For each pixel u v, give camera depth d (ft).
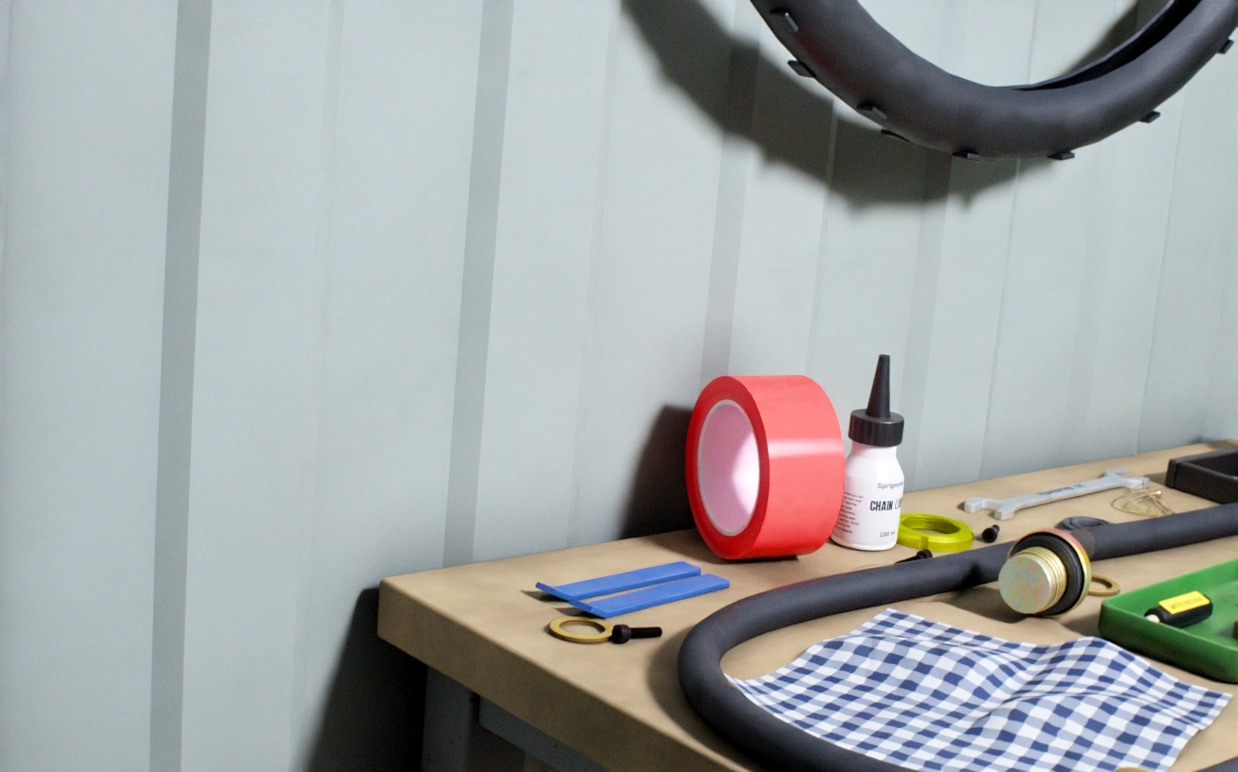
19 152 3.356
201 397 3.640
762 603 3.780
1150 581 4.316
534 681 3.593
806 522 4.126
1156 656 3.834
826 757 3.119
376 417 3.920
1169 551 4.542
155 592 3.701
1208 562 4.482
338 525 3.921
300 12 3.591
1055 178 5.007
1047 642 3.893
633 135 4.155
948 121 4.223
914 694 3.565
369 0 3.706
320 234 3.731
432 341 3.962
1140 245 5.232
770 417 4.092
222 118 3.543
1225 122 5.404
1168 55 4.654
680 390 4.389
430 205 3.889
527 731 3.821
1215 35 4.732
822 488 4.108
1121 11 5.019
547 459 4.165
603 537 4.346
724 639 3.623
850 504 4.350
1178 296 5.436
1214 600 4.188
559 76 3.971
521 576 4.027
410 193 3.855
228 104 3.544
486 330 4.002
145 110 3.481
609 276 4.198
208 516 3.703
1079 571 3.969
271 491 3.775
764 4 3.932
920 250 4.753
